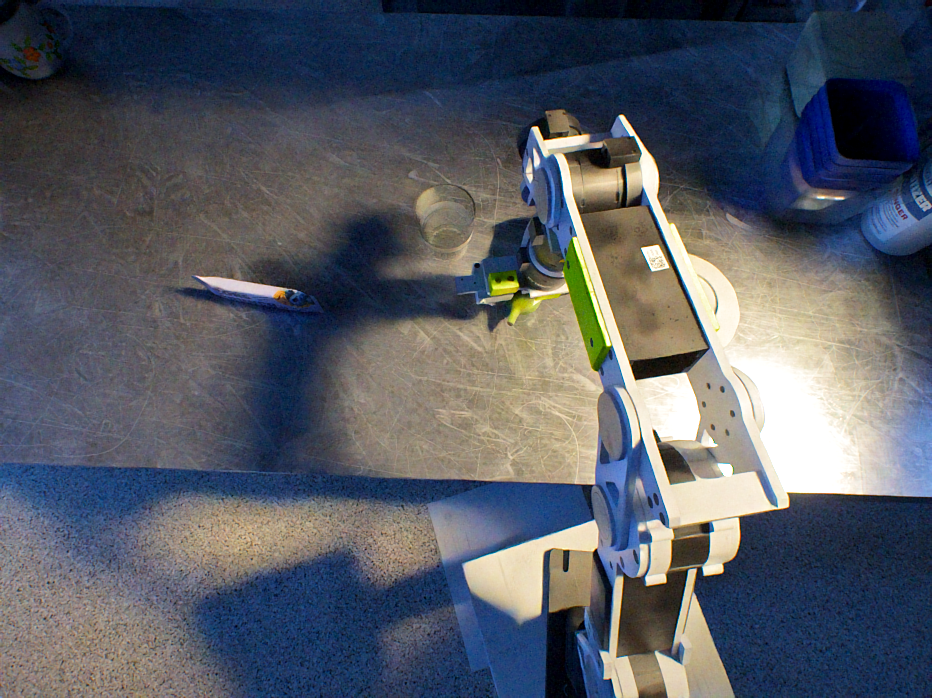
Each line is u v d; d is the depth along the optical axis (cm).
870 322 65.5
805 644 133.1
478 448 60.8
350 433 61.4
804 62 72.4
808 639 133.4
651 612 38.8
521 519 141.4
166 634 134.2
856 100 62.0
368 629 134.4
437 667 131.7
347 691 130.2
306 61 78.6
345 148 73.8
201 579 138.2
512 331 65.3
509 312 66.1
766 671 131.3
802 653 132.5
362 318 65.9
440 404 62.5
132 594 137.1
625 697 41.1
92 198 71.4
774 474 25.1
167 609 136.0
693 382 31.3
